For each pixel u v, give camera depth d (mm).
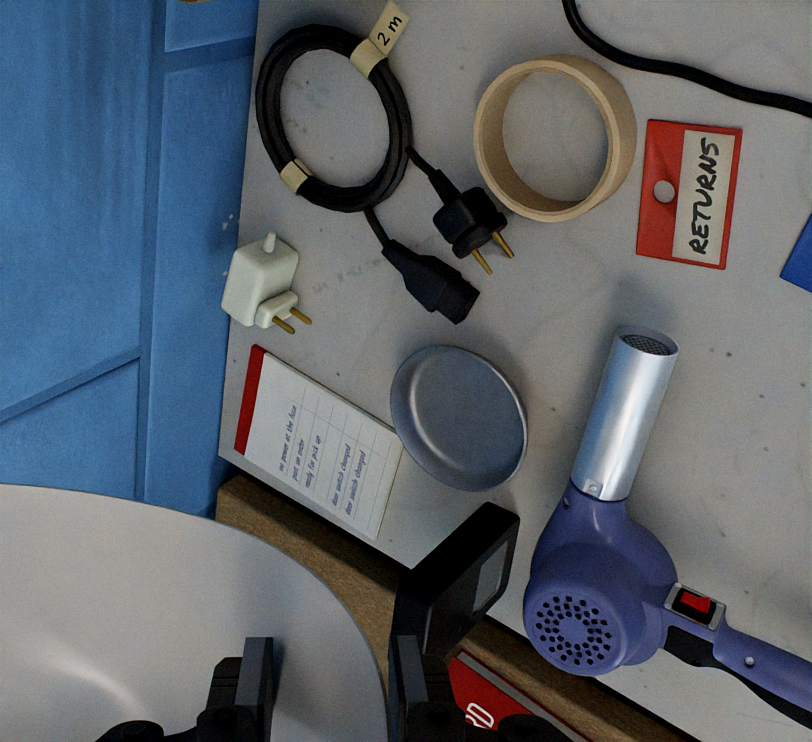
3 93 538
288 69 673
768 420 577
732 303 564
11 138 554
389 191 651
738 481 601
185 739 224
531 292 632
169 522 287
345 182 681
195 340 769
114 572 292
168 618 289
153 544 289
